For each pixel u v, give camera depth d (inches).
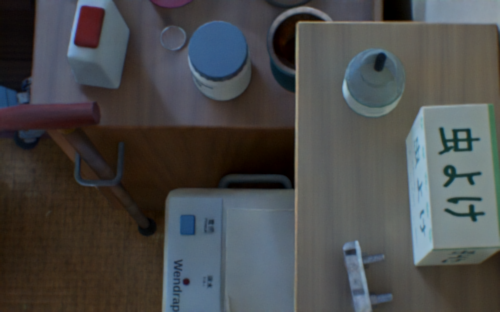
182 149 55.95
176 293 50.18
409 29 30.77
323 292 29.18
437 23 30.81
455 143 26.44
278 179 53.92
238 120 50.68
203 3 52.03
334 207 29.69
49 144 76.00
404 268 29.26
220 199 51.11
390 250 29.38
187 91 51.07
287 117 50.64
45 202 75.09
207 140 53.89
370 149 30.02
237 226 50.58
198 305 50.02
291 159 57.88
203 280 50.27
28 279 73.94
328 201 29.73
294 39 50.30
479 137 26.46
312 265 29.35
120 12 52.06
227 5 51.97
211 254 50.54
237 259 50.23
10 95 66.53
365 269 29.28
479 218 26.01
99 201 74.99
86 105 44.45
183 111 50.86
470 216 26.03
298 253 29.43
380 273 29.25
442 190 26.19
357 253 28.47
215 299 50.06
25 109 44.40
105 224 74.62
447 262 28.69
